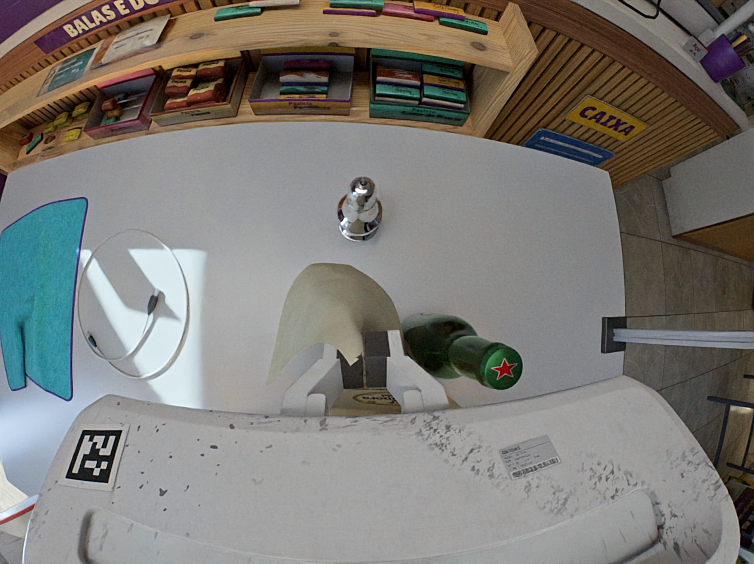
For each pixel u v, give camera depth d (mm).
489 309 367
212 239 349
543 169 399
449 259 370
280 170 365
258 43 294
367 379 109
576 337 374
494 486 52
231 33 291
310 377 93
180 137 360
